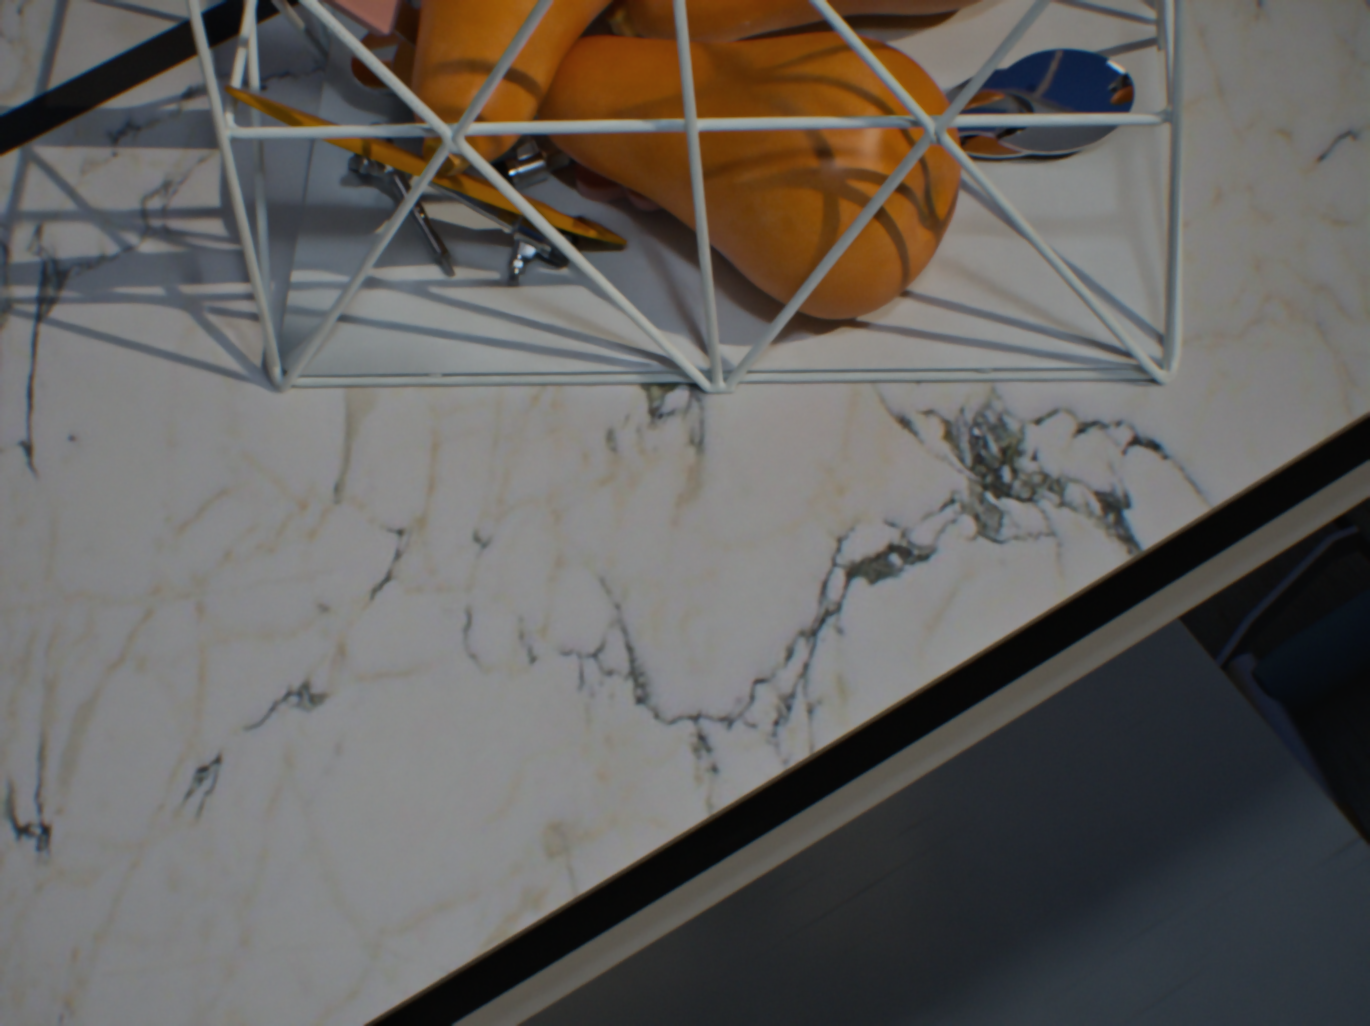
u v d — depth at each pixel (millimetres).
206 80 831
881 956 1408
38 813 839
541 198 938
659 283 916
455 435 899
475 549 876
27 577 883
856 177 855
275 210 953
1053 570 856
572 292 916
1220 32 962
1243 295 903
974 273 908
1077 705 1473
